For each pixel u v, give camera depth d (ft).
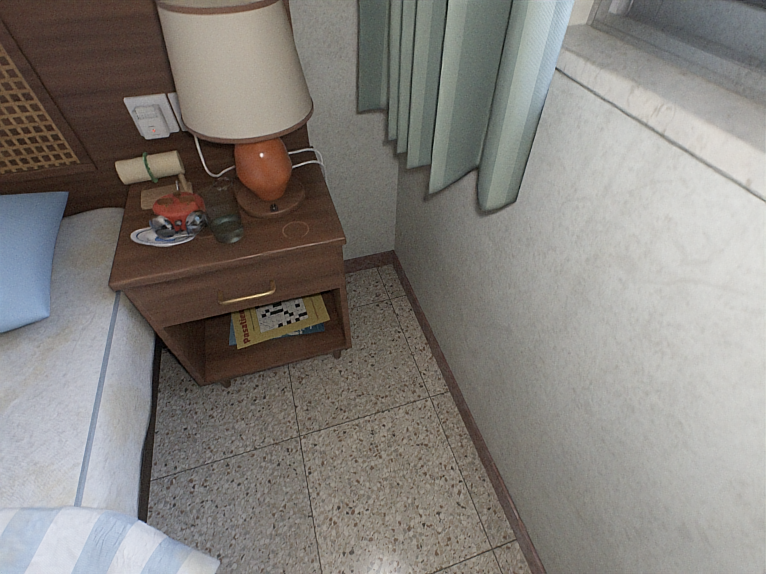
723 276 1.118
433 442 3.460
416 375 3.901
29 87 2.473
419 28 1.482
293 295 2.896
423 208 3.445
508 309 2.371
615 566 1.907
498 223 2.261
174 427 3.522
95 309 2.475
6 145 2.669
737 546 1.261
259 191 2.592
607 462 1.792
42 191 2.972
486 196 1.681
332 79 3.077
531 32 1.193
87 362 2.231
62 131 2.691
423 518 3.065
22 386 2.105
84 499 1.807
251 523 3.028
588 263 1.629
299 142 3.311
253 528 3.005
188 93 1.971
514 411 2.597
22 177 2.830
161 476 3.246
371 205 4.166
